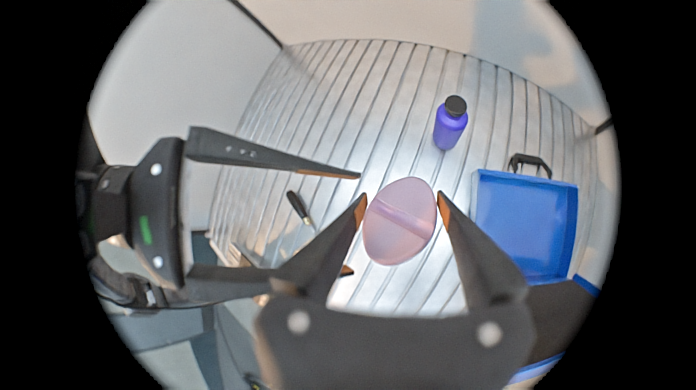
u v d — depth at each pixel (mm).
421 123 389
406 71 430
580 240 164
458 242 89
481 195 319
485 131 327
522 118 284
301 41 590
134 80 185
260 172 562
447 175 355
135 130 264
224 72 492
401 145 402
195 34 296
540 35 117
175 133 422
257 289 92
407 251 133
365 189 421
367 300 381
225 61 469
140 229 53
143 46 147
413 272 354
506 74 302
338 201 442
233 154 89
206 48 370
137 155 299
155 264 56
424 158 379
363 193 171
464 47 331
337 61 511
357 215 138
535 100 263
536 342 62
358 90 464
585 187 171
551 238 222
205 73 425
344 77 489
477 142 334
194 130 75
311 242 94
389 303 361
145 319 663
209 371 1537
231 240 591
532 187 265
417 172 381
